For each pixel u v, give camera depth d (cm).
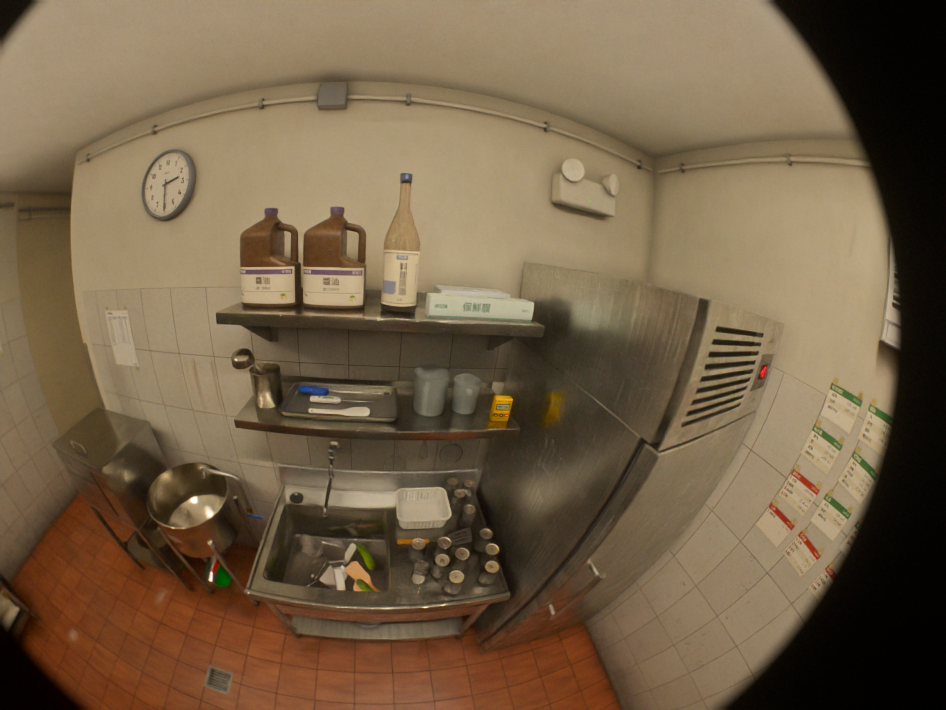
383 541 124.0
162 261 90.4
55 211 100.9
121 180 76.4
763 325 32.4
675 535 57.8
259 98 75.5
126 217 82.2
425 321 74.5
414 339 107.5
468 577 82.9
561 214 96.1
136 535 95.1
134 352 100.4
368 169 88.2
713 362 32.6
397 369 110.7
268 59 56.9
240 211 88.6
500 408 89.7
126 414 110.4
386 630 96.3
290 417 85.9
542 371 85.3
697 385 33.5
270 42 48.6
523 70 60.2
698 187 67.1
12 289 70.5
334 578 97.2
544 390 83.1
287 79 71.2
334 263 75.9
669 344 38.1
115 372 102.7
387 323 73.9
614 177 82.1
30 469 71.4
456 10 39.0
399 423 88.6
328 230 73.5
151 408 109.9
